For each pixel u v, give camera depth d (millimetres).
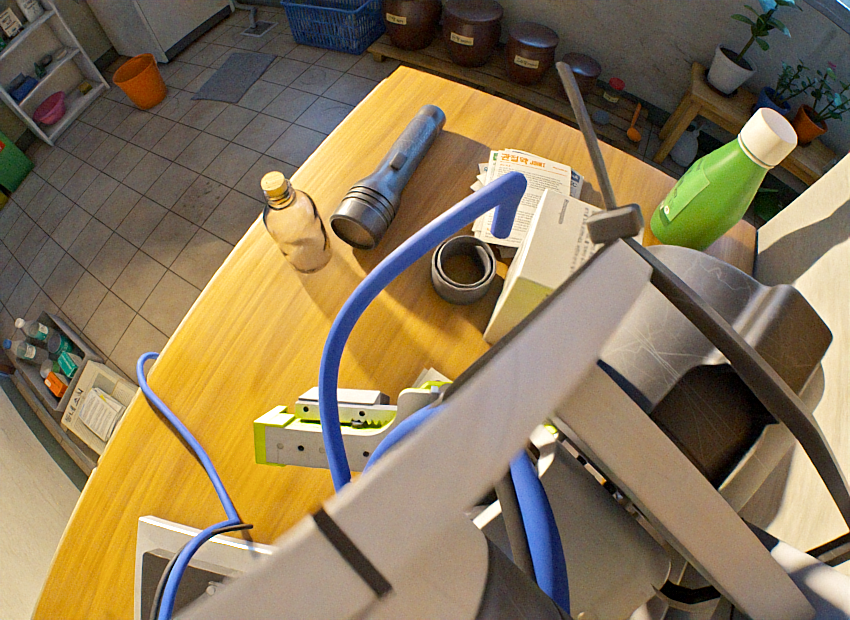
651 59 1271
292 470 260
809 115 936
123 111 1618
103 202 1396
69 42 1377
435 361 289
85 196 1415
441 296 303
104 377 1027
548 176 330
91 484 249
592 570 63
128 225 1345
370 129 372
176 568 156
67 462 975
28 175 1503
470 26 1324
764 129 189
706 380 59
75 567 221
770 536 52
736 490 54
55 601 206
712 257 65
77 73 1634
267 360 289
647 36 1195
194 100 1603
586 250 192
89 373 1031
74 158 1515
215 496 252
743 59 979
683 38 1114
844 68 761
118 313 1210
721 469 56
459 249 307
